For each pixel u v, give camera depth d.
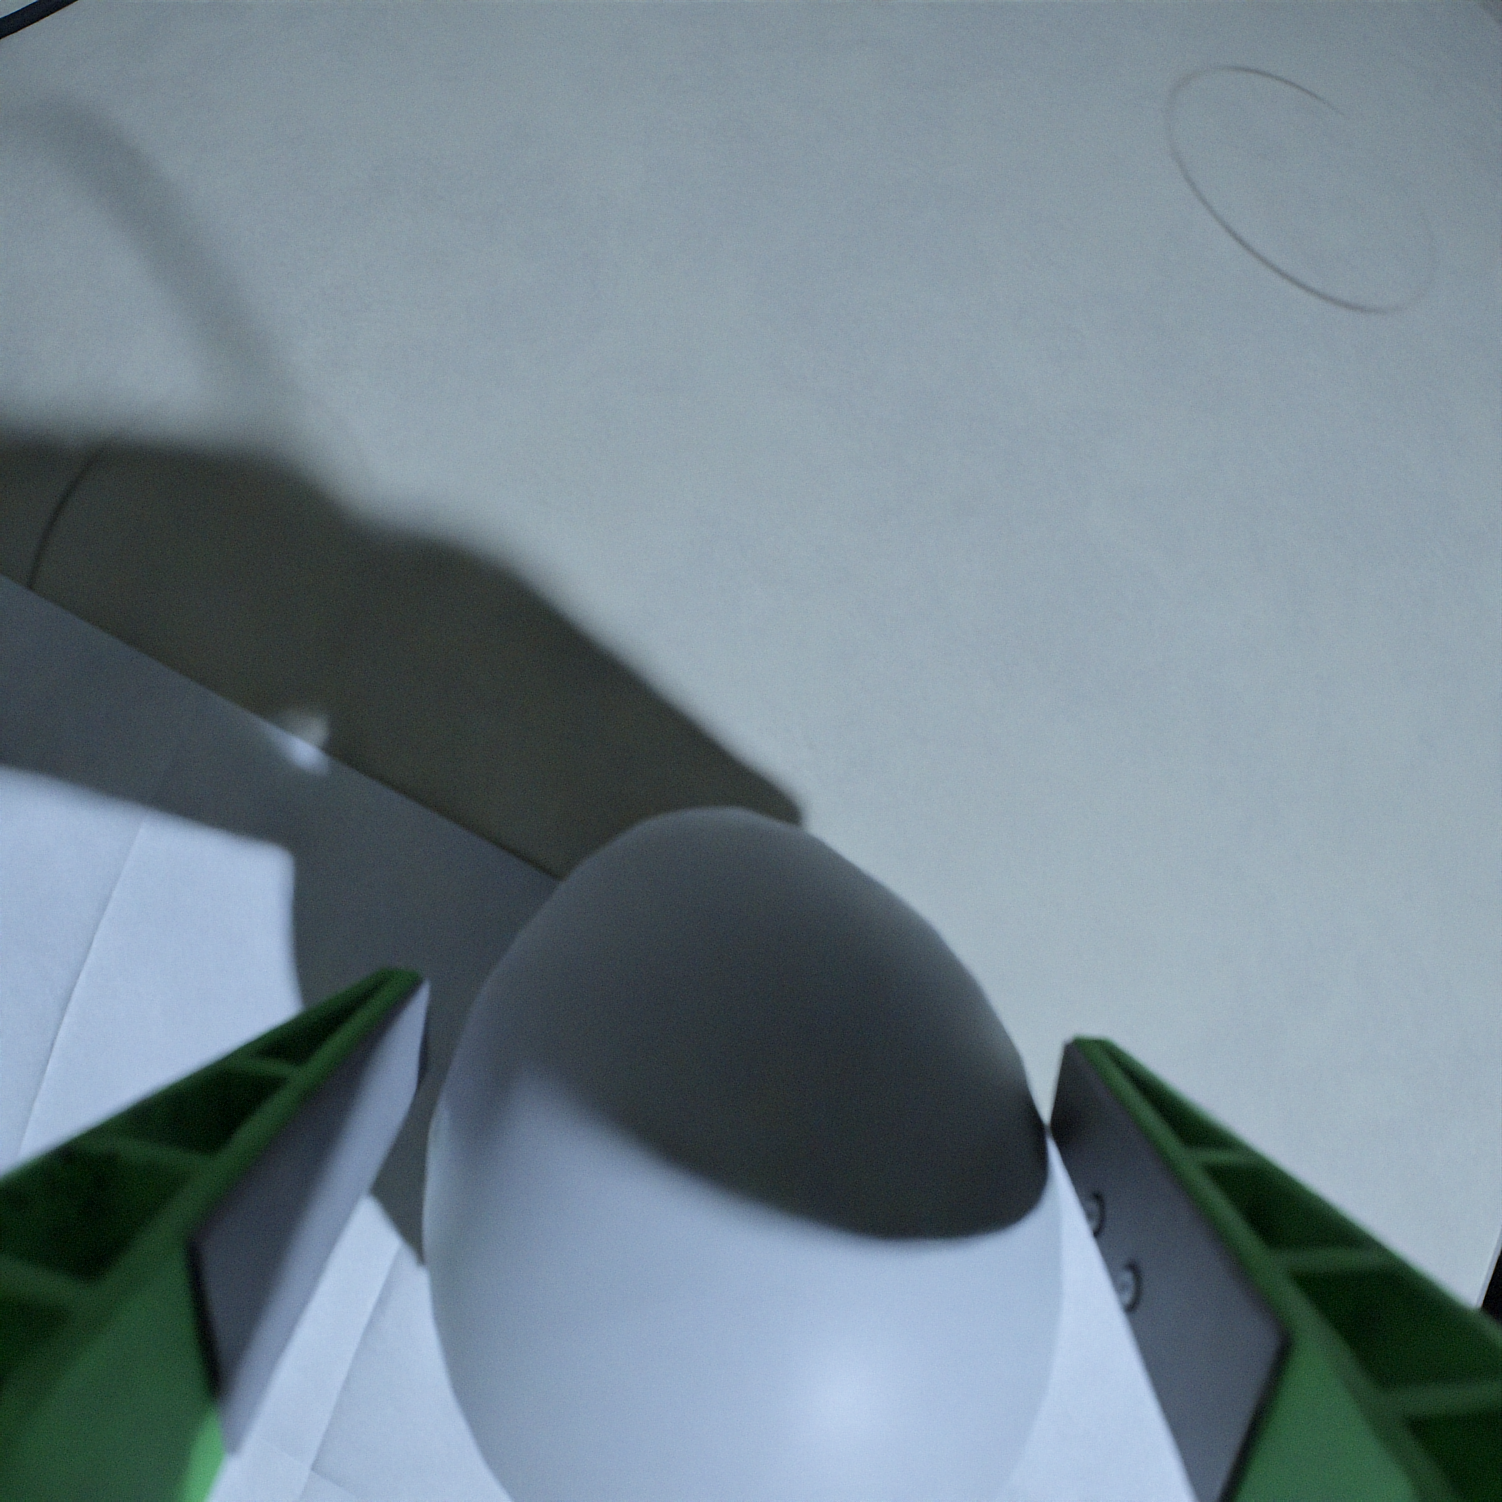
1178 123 0.164
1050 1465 0.143
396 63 0.153
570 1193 0.083
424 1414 0.137
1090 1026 0.149
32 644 0.140
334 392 0.147
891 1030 0.089
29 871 0.138
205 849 0.140
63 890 0.138
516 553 0.147
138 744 0.140
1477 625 0.160
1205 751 0.153
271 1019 0.139
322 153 0.150
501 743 0.145
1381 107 0.171
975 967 0.148
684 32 0.157
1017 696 0.151
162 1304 0.051
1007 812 0.150
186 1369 0.053
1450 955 0.154
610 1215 0.082
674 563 0.149
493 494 0.148
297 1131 0.069
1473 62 0.178
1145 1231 0.079
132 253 0.146
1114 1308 0.145
